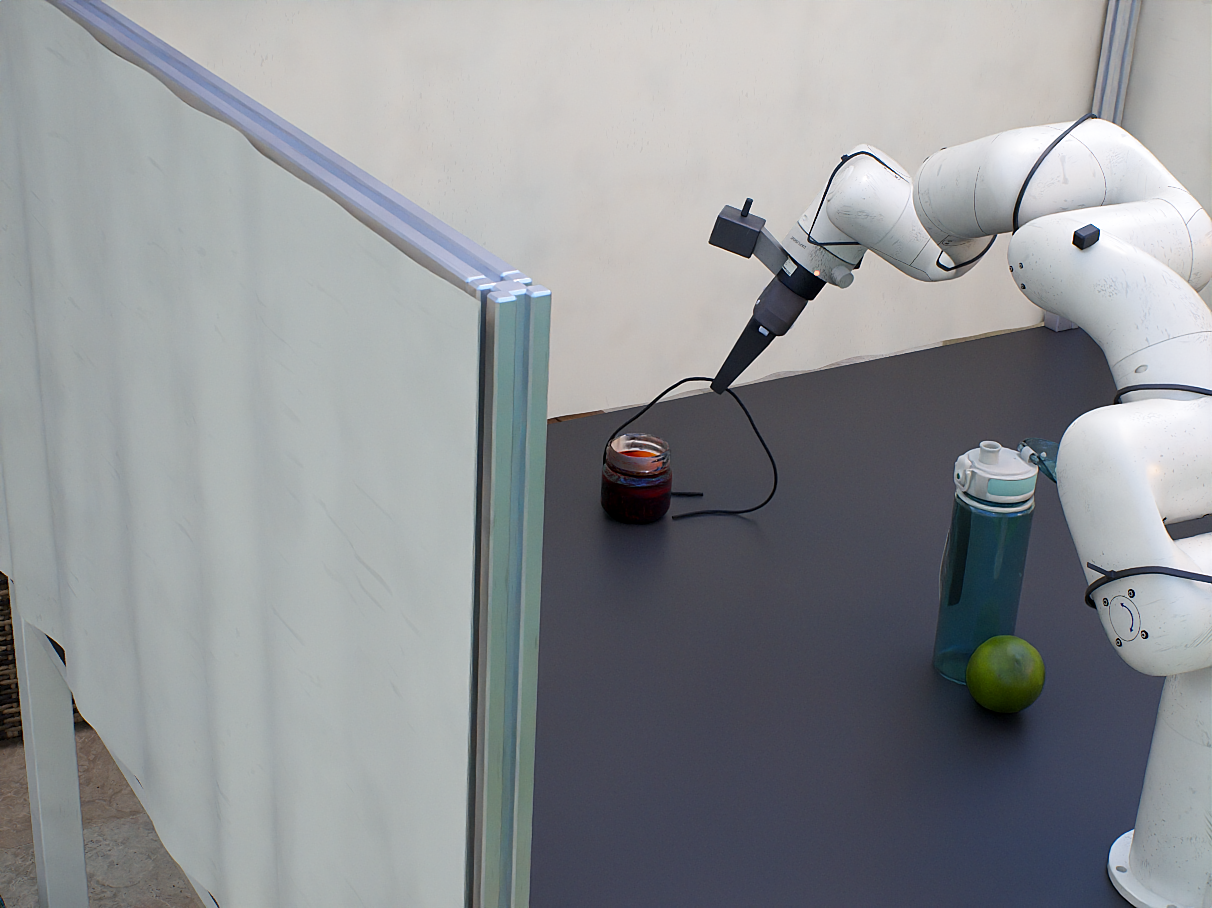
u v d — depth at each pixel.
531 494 0.924
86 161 1.370
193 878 1.552
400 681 1.025
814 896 1.483
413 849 1.051
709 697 1.739
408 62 2.011
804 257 1.916
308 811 1.188
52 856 2.081
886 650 1.832
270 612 1.190
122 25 1.335
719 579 1.945
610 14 2.118
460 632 0.948
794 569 1.973
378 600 1.036
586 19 2.105
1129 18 2.495
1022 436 2.315
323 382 1.048
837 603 1.912
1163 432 1.374
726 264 2.341
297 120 1.968
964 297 2.585
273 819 1.293
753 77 2.252
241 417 1.190
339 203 1.008
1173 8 2.454
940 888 1.500
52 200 1.462
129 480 1.400
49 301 1.518
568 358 2.273
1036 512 2.125
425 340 0.916
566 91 2.127
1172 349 1.418
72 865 2.099
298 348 1.065
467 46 2.041
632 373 2.325
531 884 1.479
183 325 1.237
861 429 2.310
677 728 1.690
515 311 0.878
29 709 1.998
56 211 1.460
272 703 1.224
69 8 1.375
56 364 1.532
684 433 2.273
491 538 0.923
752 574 1.959
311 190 1.011
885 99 2.379
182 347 1.249
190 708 1.395
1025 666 1.698
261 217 1.077
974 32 2.409
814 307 2.440
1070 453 1.398
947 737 1.698
